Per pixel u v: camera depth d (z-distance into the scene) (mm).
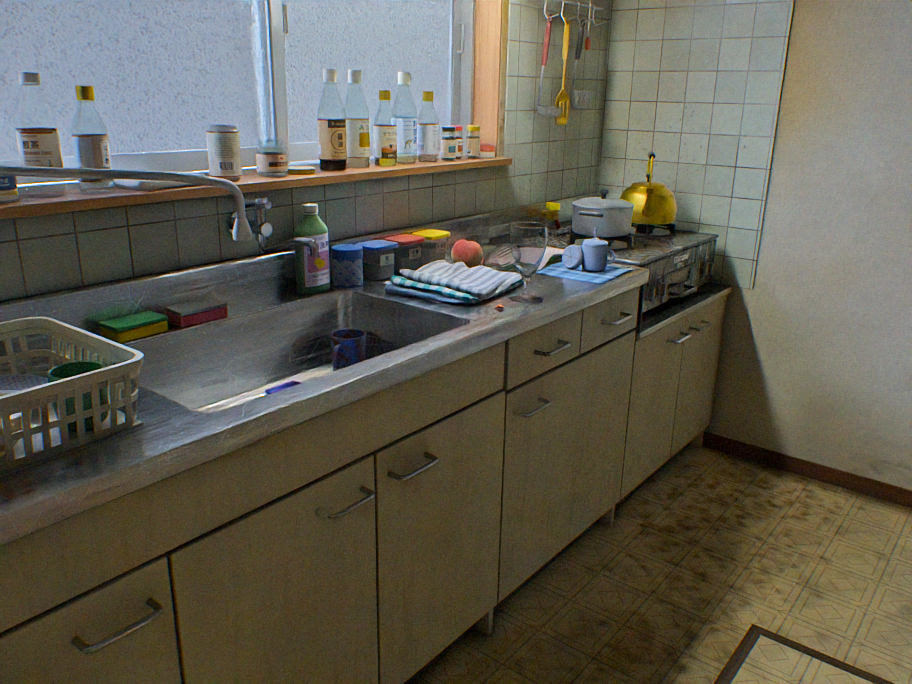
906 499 2440
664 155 2669
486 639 1822
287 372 1702
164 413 1100
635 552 2178
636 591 2007
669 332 2297
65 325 1161
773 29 2360
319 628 1311
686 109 2584
